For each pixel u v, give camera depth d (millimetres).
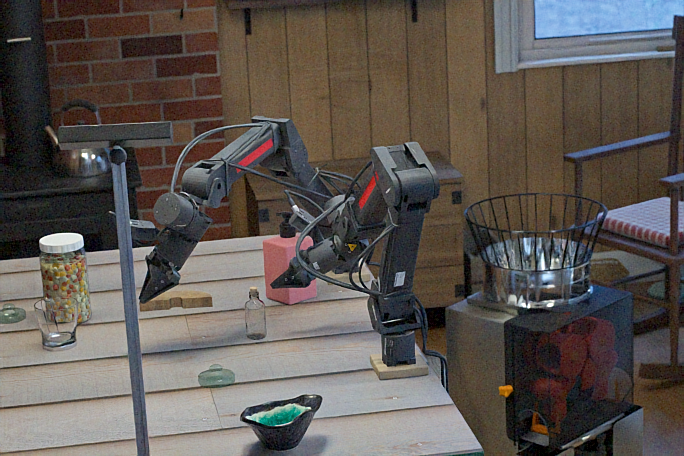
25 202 5133
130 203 5188
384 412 2946
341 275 3642
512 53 6030
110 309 3552
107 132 2558
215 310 3514
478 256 6156
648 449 4902
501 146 6129
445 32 5982
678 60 5662
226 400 3034
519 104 6098
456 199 5699
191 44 5795
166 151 5880
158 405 3027
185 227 3181
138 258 3892
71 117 5793
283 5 5861
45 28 5699
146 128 2558
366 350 3245
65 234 3485
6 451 2860
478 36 6006
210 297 3531
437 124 6067
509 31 6013
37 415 3008
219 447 2835
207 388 3095
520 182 6177
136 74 5791
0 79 5374
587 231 5518
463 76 6036
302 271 3204
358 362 3185
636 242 5377
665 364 5323
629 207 5583
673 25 5669
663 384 5374
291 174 3425
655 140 5657
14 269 3857
